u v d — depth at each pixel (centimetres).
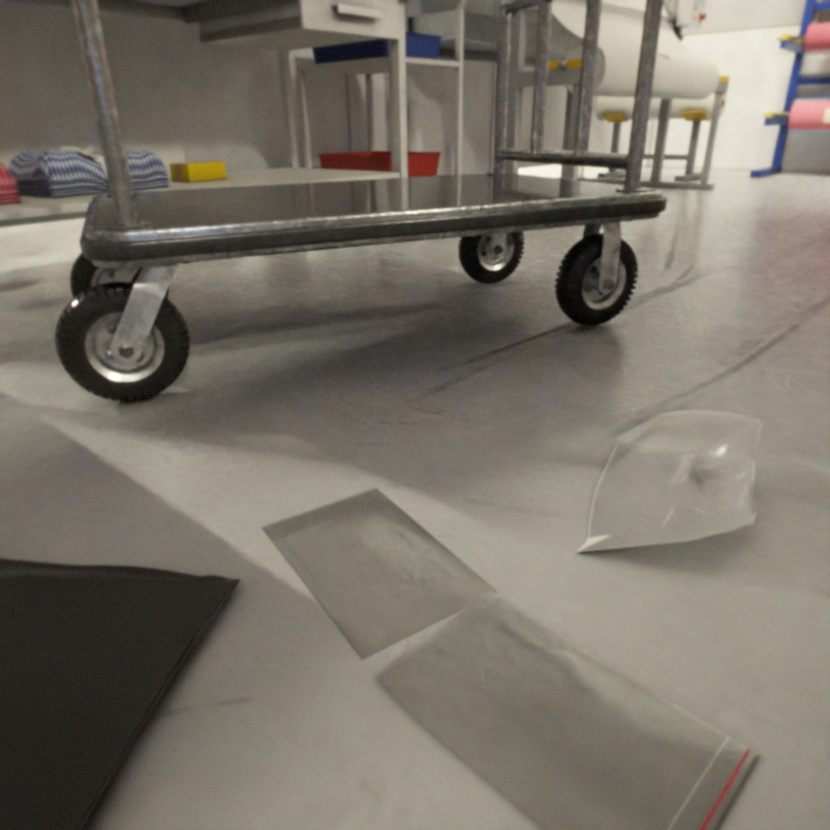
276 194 133.7
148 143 245.2
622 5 328.3
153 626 56.2
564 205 116.9
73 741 45.8
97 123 87.6
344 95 309.6
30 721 46.6
